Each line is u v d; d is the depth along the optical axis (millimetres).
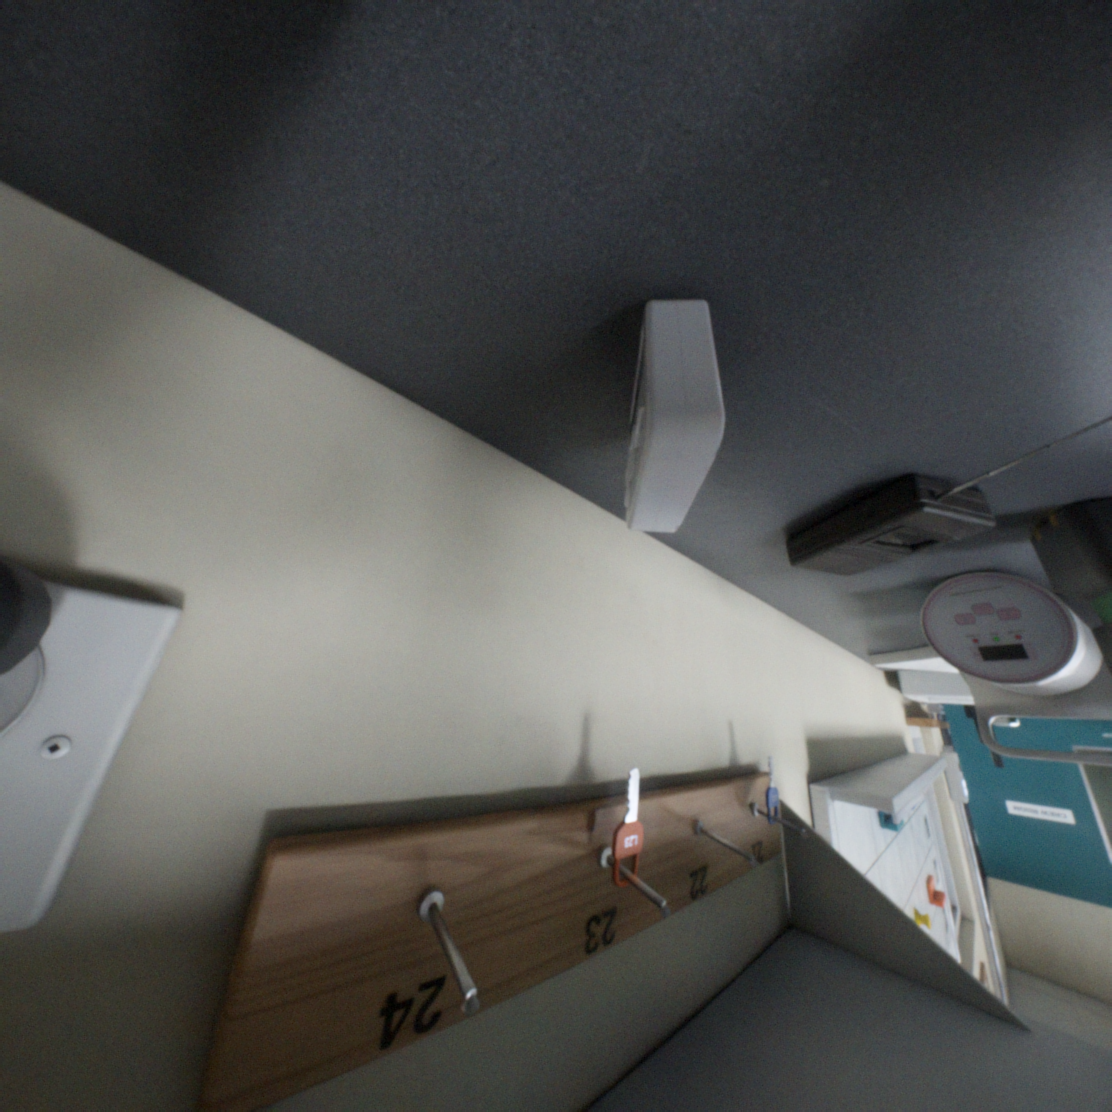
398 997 110
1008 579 283
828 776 475
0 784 73
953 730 2471
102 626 91
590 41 71
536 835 159
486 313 135
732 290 118
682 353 106
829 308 119
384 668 147
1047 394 135
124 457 108
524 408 181
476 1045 132
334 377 162
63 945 77
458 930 128
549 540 230
